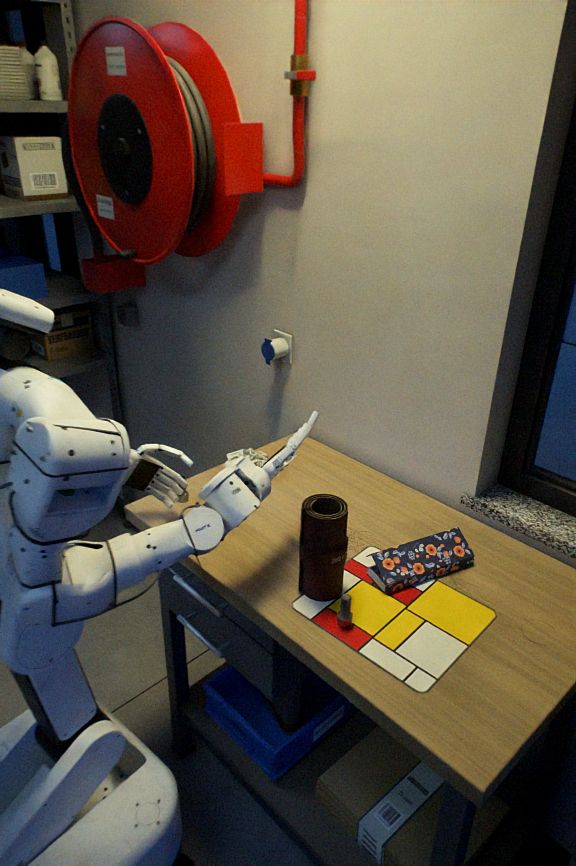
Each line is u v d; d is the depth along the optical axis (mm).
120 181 1823
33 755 1504
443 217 1389
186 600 1590
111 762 1477
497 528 1540
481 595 1335
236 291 1977
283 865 1734
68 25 2117
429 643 1215
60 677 1329
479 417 1479
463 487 1576
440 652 1196
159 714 2134
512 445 1556
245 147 1624
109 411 2897
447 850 1156
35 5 2242
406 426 1647
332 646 1206
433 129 1344
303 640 1217
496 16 1190
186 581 1557
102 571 1116
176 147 1604
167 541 1150
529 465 1556
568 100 1217
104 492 1010
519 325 1406
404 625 1254
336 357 1752
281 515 1573
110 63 1692
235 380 2125
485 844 1550
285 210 1721
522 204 1258
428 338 1513
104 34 1674
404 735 1060
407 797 1588
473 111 1273
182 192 1643
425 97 1336
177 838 1517
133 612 2543
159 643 2403
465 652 1199
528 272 1349
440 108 1320
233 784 1927
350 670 1157
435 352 1511
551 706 1100
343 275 1643
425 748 1030
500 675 1154
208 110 1715
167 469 1525
